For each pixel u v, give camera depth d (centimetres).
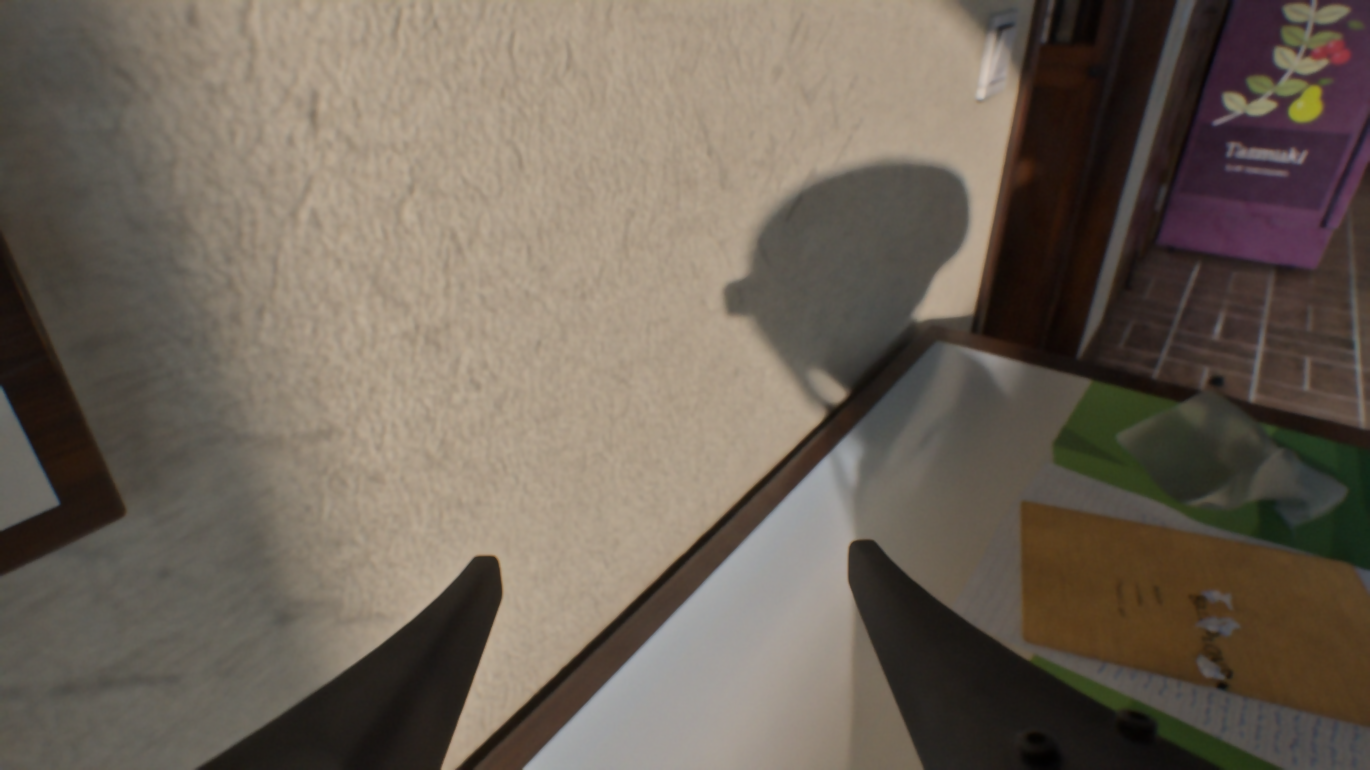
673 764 41.9
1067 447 67.4
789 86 52.1
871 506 60.9
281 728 6.4
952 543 57.0
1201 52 307.1
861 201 67.8
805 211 59.5
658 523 54.8
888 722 44.0
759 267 56.0
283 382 28.5
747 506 61.4
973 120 87.5
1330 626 49.1
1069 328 236.9
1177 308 305.8
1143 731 5.6
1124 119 206.8
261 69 24.8
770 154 52.7
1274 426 70.1
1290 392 248.7
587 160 38.3
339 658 34.5
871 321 78.7
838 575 54.3
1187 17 218.9
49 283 21.9
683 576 54.7
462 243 33.5
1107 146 211.6
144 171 23.0
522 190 35.4
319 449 30.6
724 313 53.8
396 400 33.0
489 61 31.9
